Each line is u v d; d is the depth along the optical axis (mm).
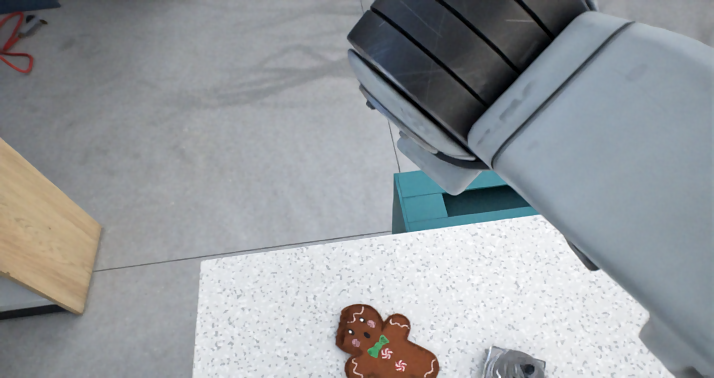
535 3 75
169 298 1403
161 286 1427
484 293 416
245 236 1516
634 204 59
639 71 62
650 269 57
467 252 440
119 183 1666
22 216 1189
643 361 377
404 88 81
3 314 1357
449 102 81
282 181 1638
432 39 78
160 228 1548
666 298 56
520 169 70
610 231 60
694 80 58
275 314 413
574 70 70
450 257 438
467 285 421
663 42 62
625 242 59
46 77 2023
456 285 421
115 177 1683
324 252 447
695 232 55
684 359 60
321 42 2075
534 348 386
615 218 60
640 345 384
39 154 1764
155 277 1445
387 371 376
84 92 1955
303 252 448
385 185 1608
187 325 1352
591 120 65
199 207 1590
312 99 1868
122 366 1293
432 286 422
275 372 385
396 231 655
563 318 400
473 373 377
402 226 568
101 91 1954
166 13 2258
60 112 1892
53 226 1307
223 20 2204
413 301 415
